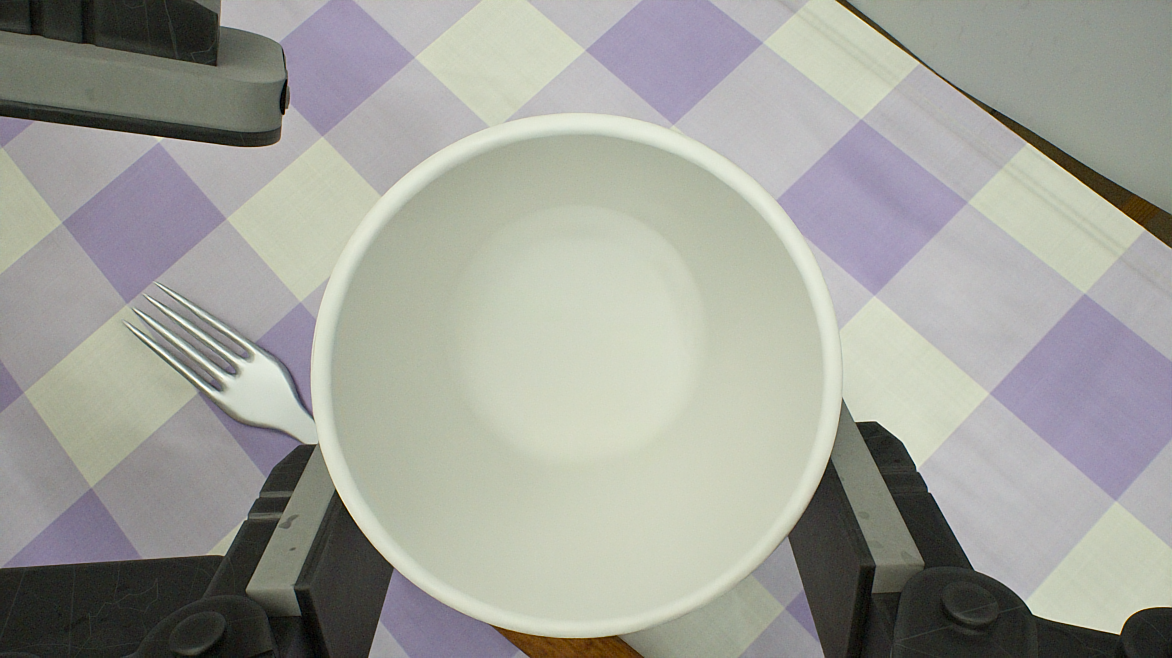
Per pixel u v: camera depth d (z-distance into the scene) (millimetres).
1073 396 222
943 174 244
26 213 272
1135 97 210
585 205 140
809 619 213
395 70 274
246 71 82
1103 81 213
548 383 148
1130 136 221
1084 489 215
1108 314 227
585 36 270
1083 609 207
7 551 240
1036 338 228
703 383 142
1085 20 202
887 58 257
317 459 104
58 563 237
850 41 260
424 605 224
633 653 201
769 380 113
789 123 254
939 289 234
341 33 280
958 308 232
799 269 93
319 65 277
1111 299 228
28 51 71
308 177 265
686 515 115
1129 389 221
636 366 148
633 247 145
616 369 148
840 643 93
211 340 246
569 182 119
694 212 112
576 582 106
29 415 251
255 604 81
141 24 76
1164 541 210
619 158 101
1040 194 239
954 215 240
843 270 239
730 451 118
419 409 122
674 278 146
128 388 251
